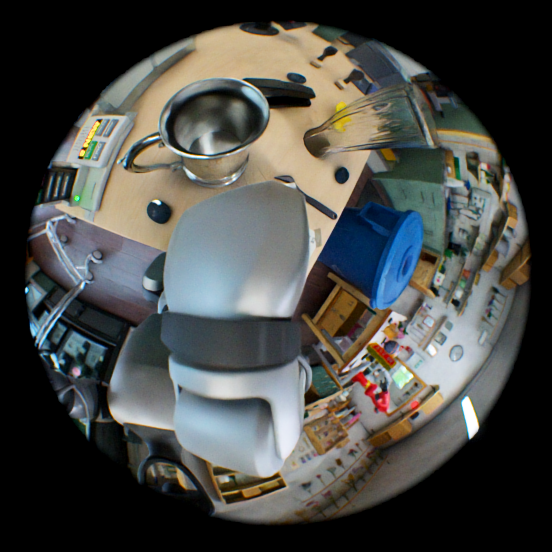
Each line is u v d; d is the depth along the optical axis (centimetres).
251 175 19.0
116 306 83.4
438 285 171.9
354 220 81.8
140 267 85.5
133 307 93.1
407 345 198.6
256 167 18.7
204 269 5.1
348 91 13.5
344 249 86.2
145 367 14.9
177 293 5.1
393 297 82.6
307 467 83.7
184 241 6.0
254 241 5.0
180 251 5.9
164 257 47.3
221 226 5.7
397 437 91.4
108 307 78.9
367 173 126.7
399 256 61.6
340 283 147.4
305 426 162.3
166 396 13.4
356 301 134.2
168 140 5.6
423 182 76.8
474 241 87.2
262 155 18.0
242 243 5.1
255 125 8.1
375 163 111.3
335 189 25.2
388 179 112.9
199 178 14.3
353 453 97.3
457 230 120.2
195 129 10.4
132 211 13.6
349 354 113.5
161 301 35.4
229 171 13.4
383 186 136.5
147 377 13.7
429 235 140.3
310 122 17.0
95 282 64.8
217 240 5.5
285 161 19.6
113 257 70.0
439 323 156.7
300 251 5.1
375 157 102.4
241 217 5.6
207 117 9.1
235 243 5.2
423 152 69.0
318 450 115.7
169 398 13.4
